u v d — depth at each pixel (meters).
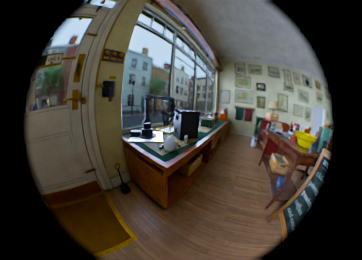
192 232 0.428
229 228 0.399
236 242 0.229
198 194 0.887
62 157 0.346
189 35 1.489
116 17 0.368
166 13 0.828
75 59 0.310
